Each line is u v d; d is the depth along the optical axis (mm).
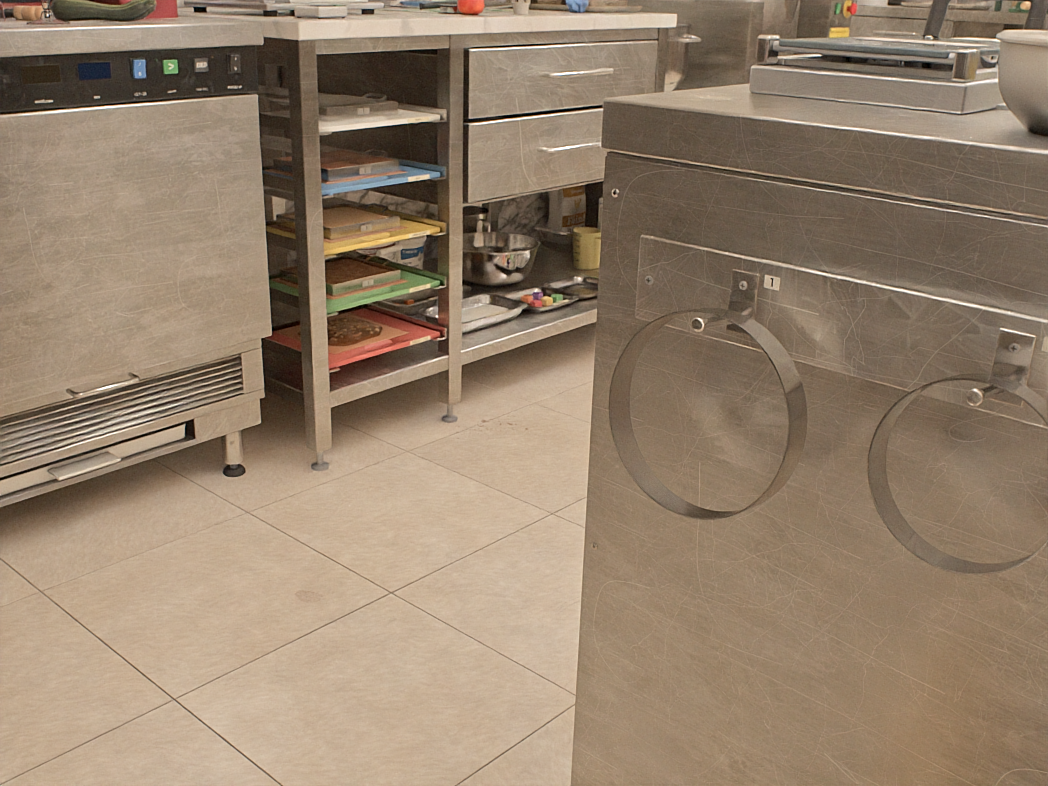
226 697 1596
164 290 1950
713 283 798
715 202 790
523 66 2425
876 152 697
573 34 2521
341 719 1555
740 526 851
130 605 1820
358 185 2198
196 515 2123
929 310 692
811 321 751
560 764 1475
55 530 2055
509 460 2391
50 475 1965
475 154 2391
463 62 2347
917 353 705
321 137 2690
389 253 2910
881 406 742
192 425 2158
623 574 952
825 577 810
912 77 812
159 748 1488
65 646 1706
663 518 903
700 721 935
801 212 745
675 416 867
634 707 986
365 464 2357
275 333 2459
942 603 750
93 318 1864
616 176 844
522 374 2902
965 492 717
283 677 1645
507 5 2710
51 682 1619
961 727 764
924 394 709
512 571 1950
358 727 1540
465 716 1567
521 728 1545
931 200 682
